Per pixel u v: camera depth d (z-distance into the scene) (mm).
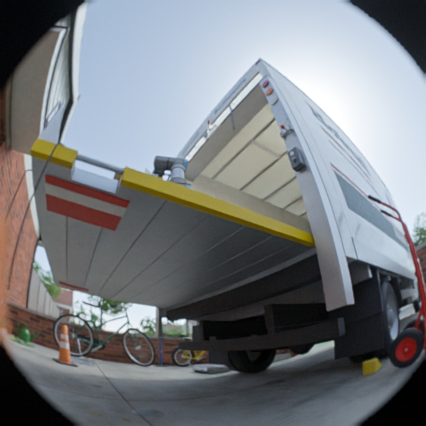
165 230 852
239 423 679
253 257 1125
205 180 3830
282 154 3471
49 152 480
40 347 2055
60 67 2081
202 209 745
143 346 3350
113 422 550
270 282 1296
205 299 1806
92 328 2978
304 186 1152
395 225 2733
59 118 634
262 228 873
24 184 2637
